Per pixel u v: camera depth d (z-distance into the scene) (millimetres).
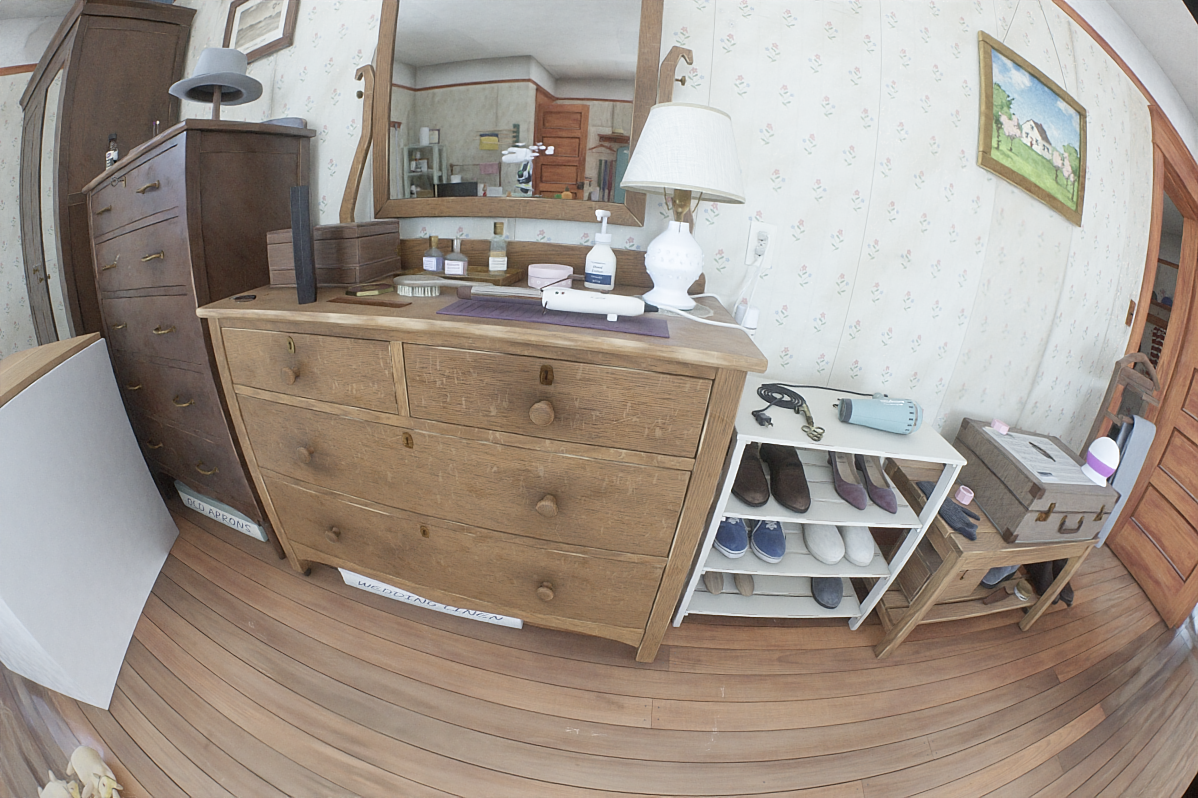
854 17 605
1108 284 659
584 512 684
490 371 595
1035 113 533
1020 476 655
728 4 665
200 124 502
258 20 713
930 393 999
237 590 876
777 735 699
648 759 670
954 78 599
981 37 487
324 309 595
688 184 567
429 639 908
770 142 811
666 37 733
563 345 546
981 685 667
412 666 826
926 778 484
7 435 270
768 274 952
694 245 680
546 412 576
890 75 657
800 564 910
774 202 874
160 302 680
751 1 650
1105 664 463
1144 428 523
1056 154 560
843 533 964
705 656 925
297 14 729
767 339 1023
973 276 828
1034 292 784
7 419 273
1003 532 675
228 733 502
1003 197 703
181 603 754
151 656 561
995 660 726
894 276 887
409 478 713
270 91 855
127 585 630
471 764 633
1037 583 882
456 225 1008
